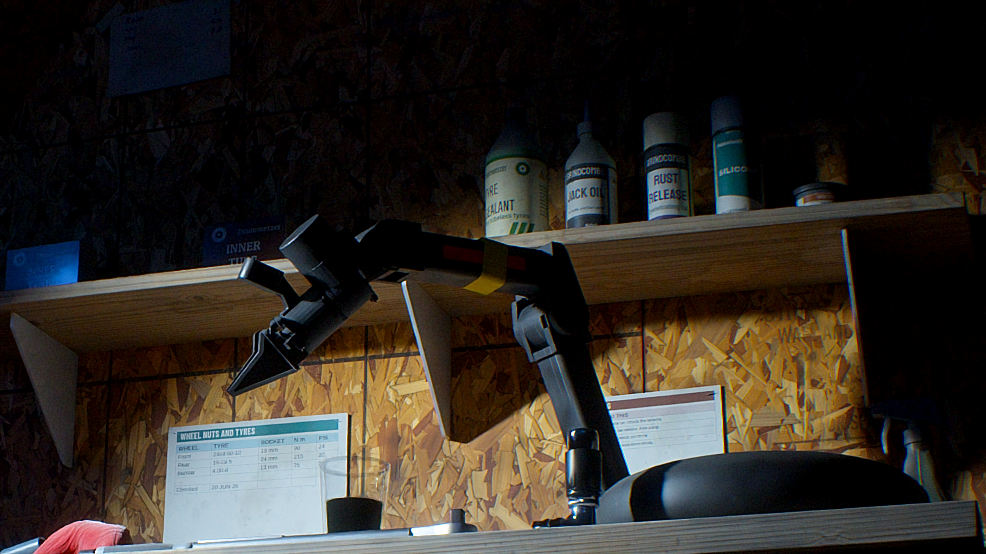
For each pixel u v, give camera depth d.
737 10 2.845
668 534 1.997
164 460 3.039
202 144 3.155
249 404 3.005
